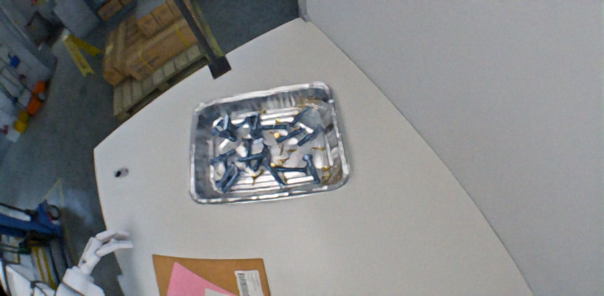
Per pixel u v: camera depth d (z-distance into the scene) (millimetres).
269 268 323
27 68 1184
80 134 1258
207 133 445
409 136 448
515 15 153
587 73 93
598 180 87
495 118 244
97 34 2045
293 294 296
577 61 101
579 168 120
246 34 1721
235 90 514
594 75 84
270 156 434
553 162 162
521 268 247
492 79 223
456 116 321
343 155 382
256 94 448
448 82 303
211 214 371
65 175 1030
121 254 291
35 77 1423
